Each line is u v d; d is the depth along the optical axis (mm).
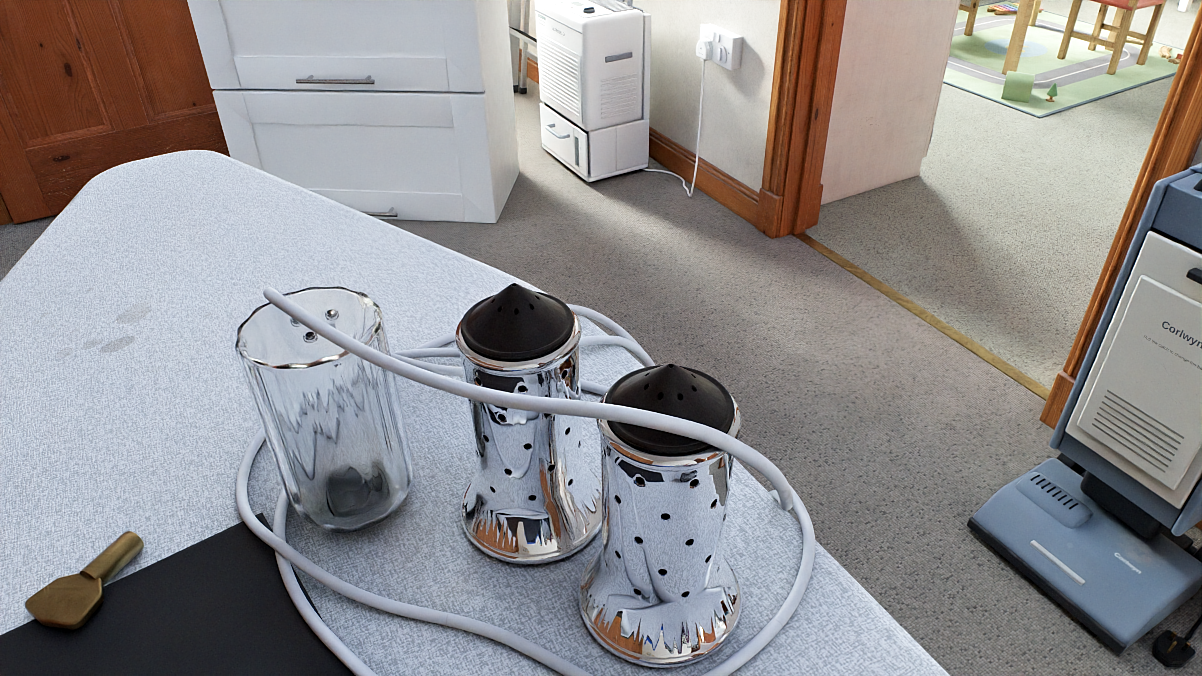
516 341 259
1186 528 1152
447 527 318
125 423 369
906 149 2479
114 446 357
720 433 221
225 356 409
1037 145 2756
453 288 456
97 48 2268
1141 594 1214
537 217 2379
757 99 2161
